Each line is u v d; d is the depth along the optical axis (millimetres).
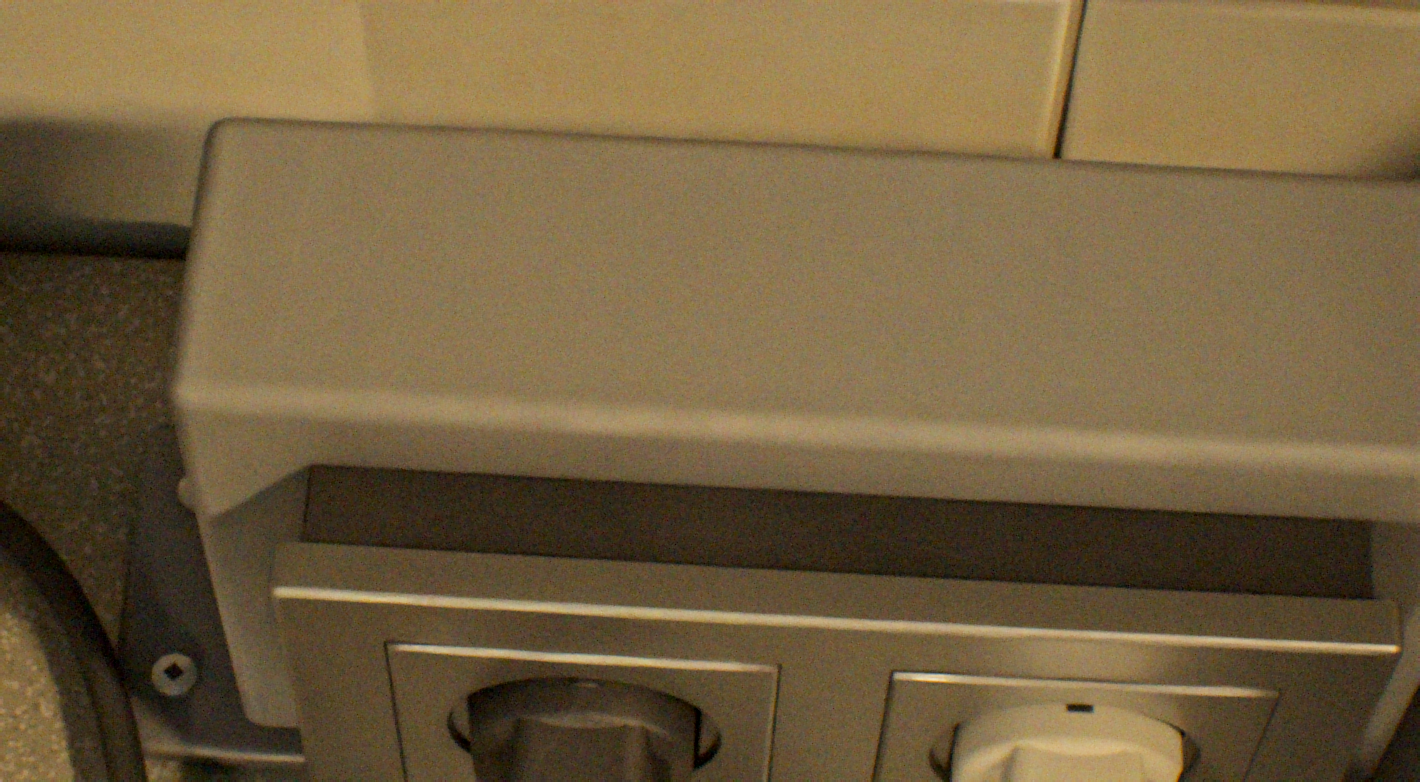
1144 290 465
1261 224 469
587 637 466
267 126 487
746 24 551
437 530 469
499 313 468
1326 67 544
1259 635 451
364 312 469
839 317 465
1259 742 478
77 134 598
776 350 463
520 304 469
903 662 464
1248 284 464
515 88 573
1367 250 466
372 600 462
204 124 592
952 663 463
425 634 470
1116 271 467
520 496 471
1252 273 465
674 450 463
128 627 570
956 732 491
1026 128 569
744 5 546
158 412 599
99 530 587
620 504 470
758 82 565
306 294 471
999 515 466
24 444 597
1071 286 466
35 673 573
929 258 469
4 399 602
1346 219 469
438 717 492
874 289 467
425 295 470
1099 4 536
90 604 569
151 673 566
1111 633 452
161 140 598
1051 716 472
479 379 463
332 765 514
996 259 469
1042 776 469
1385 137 560
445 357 465
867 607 456
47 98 589
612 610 458
